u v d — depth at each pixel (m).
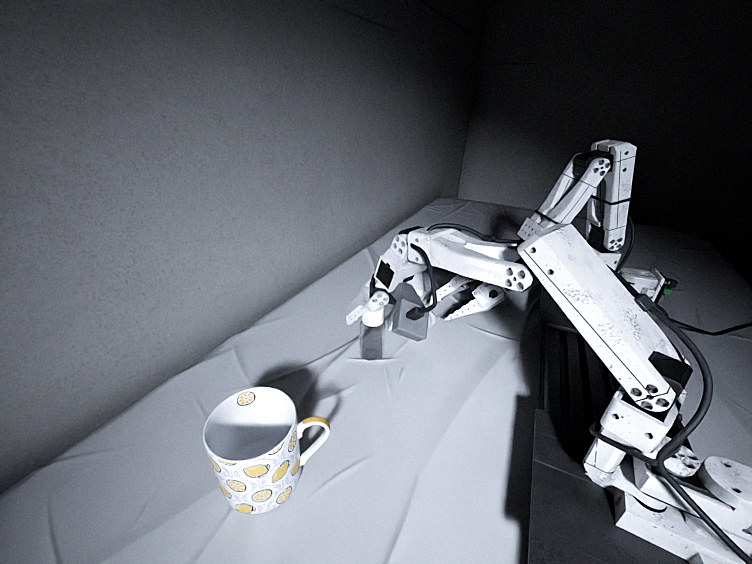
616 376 0.234
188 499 0.322
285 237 0.597
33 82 0.273
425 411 0.419
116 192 0.346
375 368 0.484
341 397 0.436
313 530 0.302
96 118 0.316
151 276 0.400
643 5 1.117
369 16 0.654
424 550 0.290
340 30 0.589
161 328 0.428
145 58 0.339
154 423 0.387
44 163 0.291
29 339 0.313
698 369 0.493
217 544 0.291
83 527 0.299
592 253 0.264
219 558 0.282
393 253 0.378
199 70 0.389
